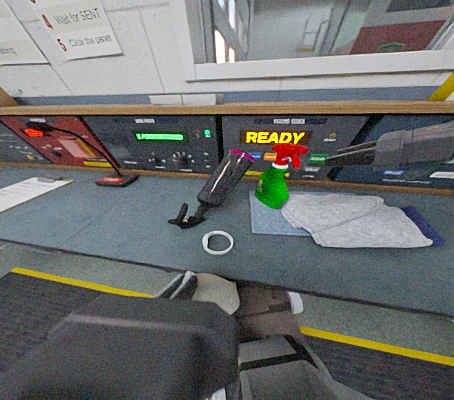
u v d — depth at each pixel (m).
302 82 0.470
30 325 0.745
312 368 0.187
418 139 0.172
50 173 0.698
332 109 0.347
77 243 0.360
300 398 0.186
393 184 0.497
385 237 0.301
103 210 0.462
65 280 0.925
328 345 0.664
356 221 0.337
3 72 0.595
